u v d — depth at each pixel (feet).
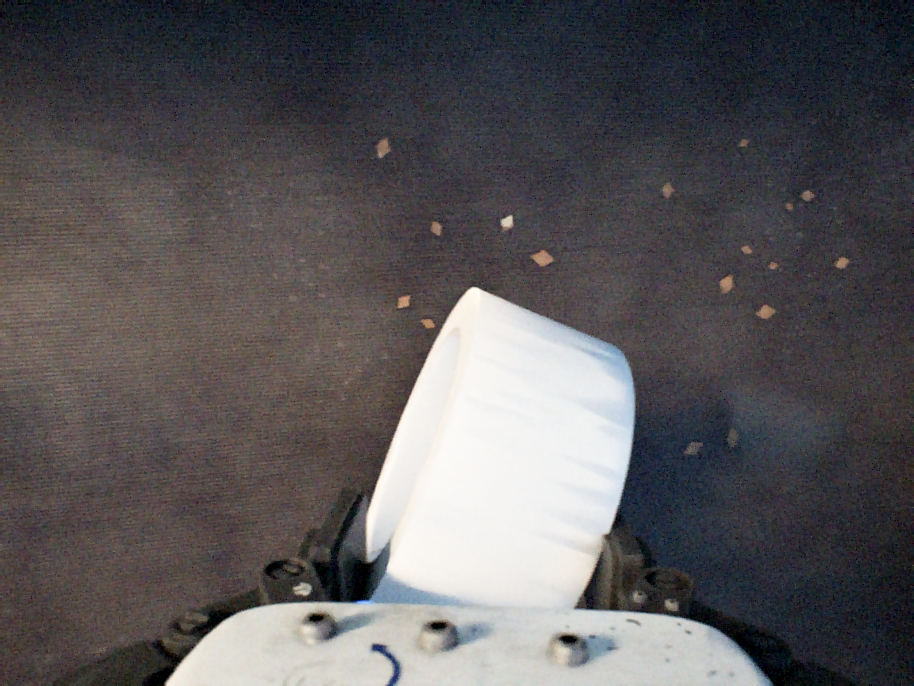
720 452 1.223
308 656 0.357
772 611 1.291
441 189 1.062
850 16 1.162
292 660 0.354
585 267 1.126
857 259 1.227
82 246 0.971
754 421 1.229
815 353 1.235
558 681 0.334
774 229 1.186
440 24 1.029
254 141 0.998
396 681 0.332
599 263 1.130
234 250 1.013
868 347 1.256
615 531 0.559
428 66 1.034
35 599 1.022
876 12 1.170
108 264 0.981
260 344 1.038
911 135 1.216
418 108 1.039
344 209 1.037
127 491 1.028
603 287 1.137
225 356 1.030
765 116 1.155
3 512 0.997
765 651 0.443
